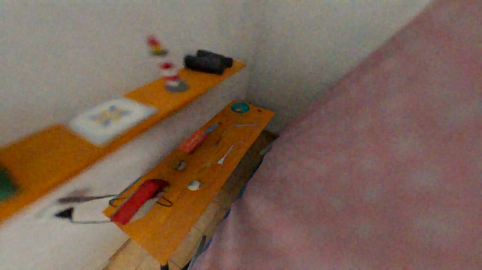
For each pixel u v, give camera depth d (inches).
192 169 24.79
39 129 9.44
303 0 21.64
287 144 18.66
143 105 10.90
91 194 17.01
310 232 5.07
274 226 7.82
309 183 8.06
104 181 17.52
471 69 3.89
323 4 21.03
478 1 5.70
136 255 38.00
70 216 13.40
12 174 7.26
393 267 2.74
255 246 8.20
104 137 8.59
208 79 14.84
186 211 20.18
